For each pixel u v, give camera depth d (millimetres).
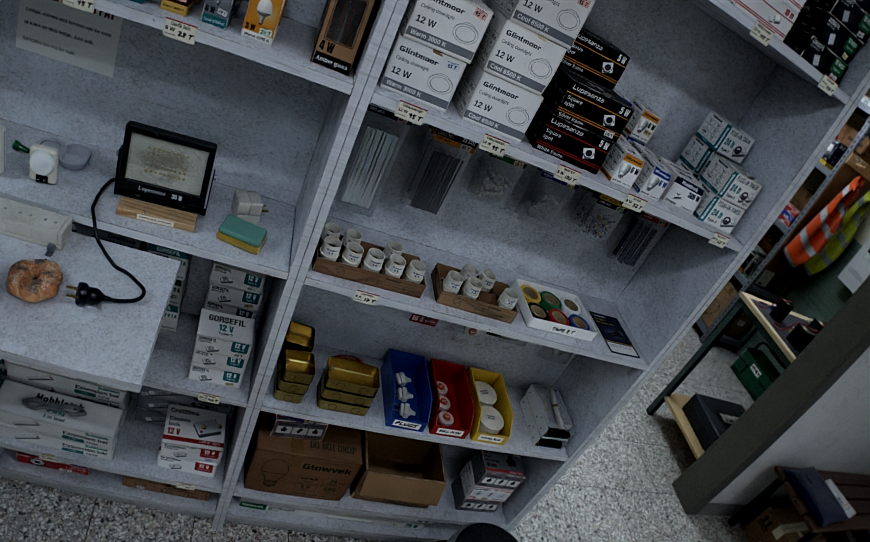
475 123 962
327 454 1458
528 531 2058
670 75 1170
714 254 1255
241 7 942
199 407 1478
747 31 927
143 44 985
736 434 2355
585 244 1420
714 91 1205
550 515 2165
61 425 1265
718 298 4036
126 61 998
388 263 1132
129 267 932
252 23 818
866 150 3267
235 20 873
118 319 838
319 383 1357
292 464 1438
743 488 2470
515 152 969
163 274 957
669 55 1142
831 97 1027
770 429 2198
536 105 956
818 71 941
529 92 940
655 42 1121
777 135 1147
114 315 840
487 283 1242
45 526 1332
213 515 1563
